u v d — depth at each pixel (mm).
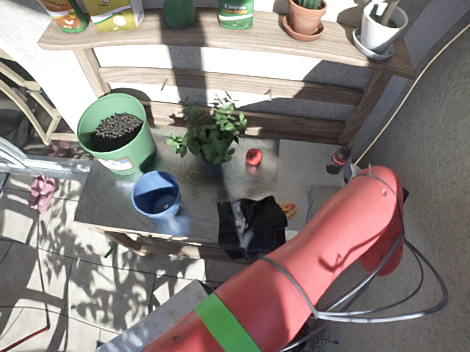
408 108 815
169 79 873
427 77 690
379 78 717
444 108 613
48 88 1000
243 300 333
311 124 992
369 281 499
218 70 863
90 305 1564
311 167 992
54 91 1019
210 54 809
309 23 554
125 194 949
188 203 937
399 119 882
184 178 976
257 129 1060
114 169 928
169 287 1623
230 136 875
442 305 333
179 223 908
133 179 973
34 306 1536
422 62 687
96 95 943
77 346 1450
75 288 1602
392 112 919
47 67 886
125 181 970
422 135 726
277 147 1030
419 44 641
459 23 605
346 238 393
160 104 1009
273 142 1039
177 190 875
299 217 915
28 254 1672
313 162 1001
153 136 1047
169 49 806
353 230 398
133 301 1587
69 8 576
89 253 1698
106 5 545
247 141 1040
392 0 481
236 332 310
